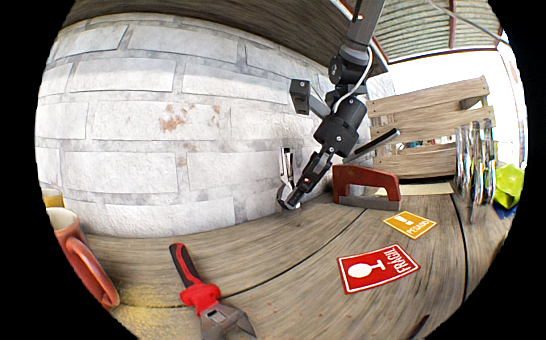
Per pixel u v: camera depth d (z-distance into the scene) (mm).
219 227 262
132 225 151
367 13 160
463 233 65
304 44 439
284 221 286
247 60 357
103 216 111
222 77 311
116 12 112
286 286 108
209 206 259
